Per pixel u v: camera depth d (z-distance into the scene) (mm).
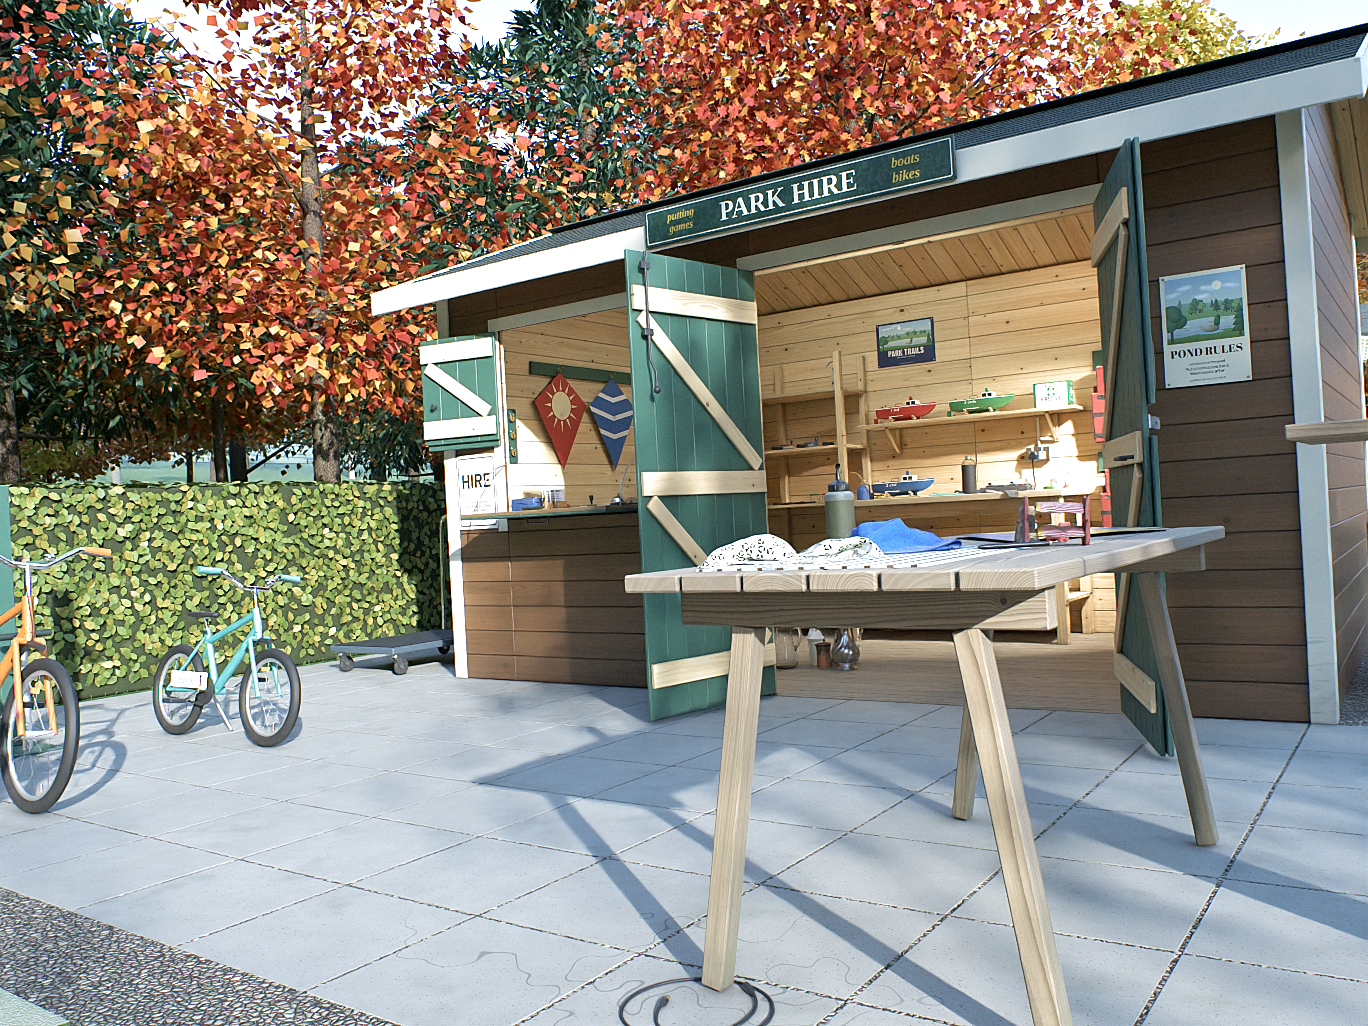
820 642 5999
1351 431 1788
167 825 3340
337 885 2689
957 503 6708
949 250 6948
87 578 6228
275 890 2672
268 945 2310
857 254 6979
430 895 2583
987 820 2945
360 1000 2011
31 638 3706
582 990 2012
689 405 4815
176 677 4864
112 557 6366
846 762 3714
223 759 4317
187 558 6771
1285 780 3154
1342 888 2285
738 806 1932
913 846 2758
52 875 2872
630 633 5652
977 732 1677
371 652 6665
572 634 5870
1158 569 2650
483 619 6249
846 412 7740
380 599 7947
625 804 3323
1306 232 3841
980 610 1669
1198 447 4082
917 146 4327
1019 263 6954
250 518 7143
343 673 6838
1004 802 1655
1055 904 2303
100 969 2216
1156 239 4145
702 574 1809
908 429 7477
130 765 4286
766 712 4737
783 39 10431
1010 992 1903
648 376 4649
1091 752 3652
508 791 3563
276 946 2302
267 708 5578
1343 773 3188
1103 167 4247
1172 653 2636
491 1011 1940
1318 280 4180
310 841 3092
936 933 2188
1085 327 6785
